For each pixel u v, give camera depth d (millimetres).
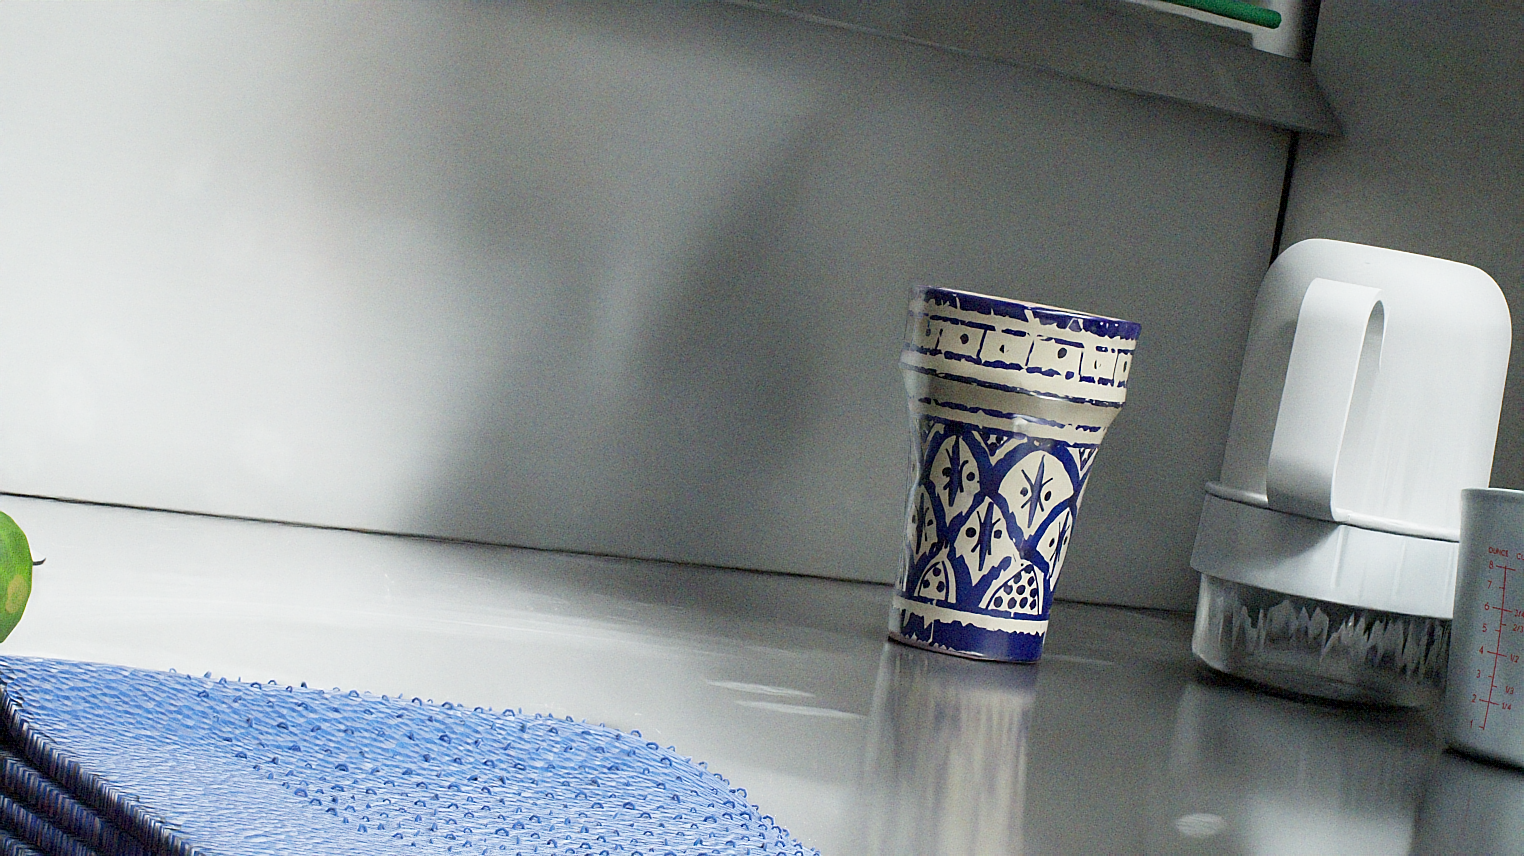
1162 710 1096
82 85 1127
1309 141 1446
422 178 1208
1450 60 1385
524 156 1231
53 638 844
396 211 1204
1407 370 1169
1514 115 1354
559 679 933
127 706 605
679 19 1261
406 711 644
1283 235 1453
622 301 1265
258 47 1163
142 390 1157
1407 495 1172
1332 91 1438
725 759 844
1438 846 895
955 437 1145
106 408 1150
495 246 1230
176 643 873
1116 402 1152
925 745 927
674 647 1046
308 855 526
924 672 1091
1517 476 1334
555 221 1243
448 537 1236
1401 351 1169
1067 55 1341
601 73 1245
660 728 876
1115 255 1401
